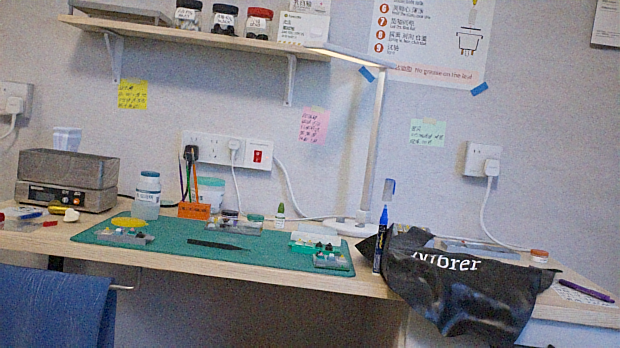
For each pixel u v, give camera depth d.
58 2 1.557
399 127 1.578
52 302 1.052
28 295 1.054
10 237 1.038
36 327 1.055
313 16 1.418
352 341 1.630
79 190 1.292
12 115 1.535
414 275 1.083
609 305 1.095
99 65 1.571
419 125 1.576
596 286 1.240
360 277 1.066
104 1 1.556
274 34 1.560
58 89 1.577
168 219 1.336
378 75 1.493
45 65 1.572
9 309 1.055
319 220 1.574
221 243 1.134
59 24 1.562
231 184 1.595
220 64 1.568
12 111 1.529
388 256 1.135
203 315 1.628
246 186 1.595
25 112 1.551
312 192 1.595
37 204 1.328
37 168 1.292
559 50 1.556
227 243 1.179
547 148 1.579
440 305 1.008
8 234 1.045
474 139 1.579
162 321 1.630
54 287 1.058
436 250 1.282
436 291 1.026
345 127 1.579
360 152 1.585
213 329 1.631
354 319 1.625
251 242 1.216
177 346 1.636
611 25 1.532
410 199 1.594
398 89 1.569
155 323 1.631
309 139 1.582
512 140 1.578
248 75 1.569
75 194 1.292
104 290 1.063
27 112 1.558
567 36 1.553
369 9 1.552
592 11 1.547
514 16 1.550
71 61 1.571
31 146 1.591
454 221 1.599
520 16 1.550
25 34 1.565
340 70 1.566
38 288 1.056
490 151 1.548
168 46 1.565
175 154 1.590
